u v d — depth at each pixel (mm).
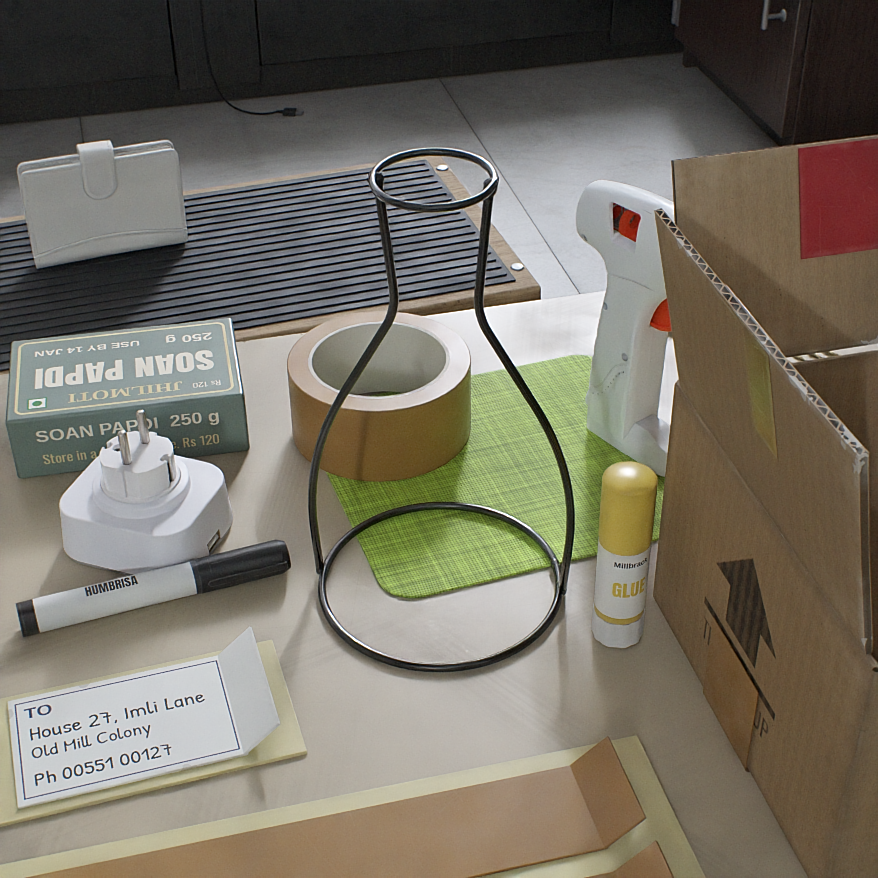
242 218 1087
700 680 685
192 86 2377
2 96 2321
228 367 837
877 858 579
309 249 1047
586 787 630
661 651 705
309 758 652
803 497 525
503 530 777
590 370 901
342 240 1060
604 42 2527
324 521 787
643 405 821
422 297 997
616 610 692
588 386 887
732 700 644
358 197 1115
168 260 1038
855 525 481
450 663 694
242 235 1067
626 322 785
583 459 828
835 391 683
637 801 609
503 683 689
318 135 2304
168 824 623
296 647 709
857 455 460
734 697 641
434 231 1069
